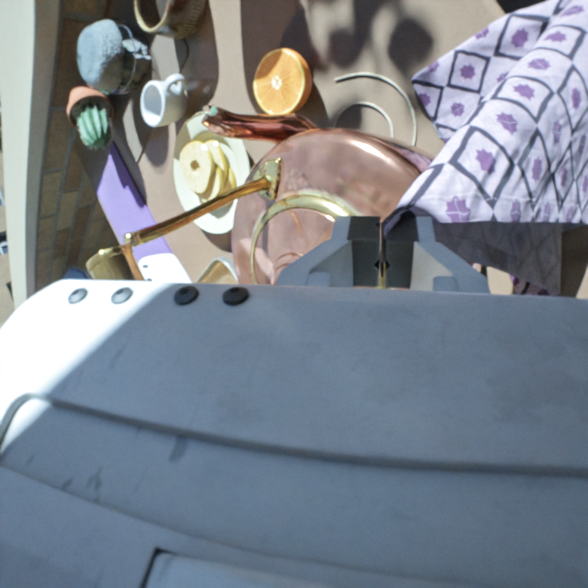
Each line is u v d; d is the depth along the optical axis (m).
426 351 0.061
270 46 0.370
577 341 0.056
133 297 0.085
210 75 0.444
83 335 0.077
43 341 0.078
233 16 0.384
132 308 0.082
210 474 0.053
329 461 0.052
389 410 0.054
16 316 0.088
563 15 0.181
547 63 0.163
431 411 0.053
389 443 0.050
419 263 0.101
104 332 0.077
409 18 0.270
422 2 0.258
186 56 0.455
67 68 0.616
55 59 0.585
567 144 0.169
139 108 0.570
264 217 0.263
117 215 0.757
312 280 0.091
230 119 0.242
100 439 0.060
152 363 0.068
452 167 0.127
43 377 0.070
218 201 0.223
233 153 0.463
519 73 0.164
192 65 0.458
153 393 0.063
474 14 0.238
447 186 0.123
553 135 0.158
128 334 0.075
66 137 0.789
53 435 0.061
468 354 0.059
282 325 0.071
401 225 0.107
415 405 0.054
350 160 0.216
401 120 0.314
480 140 0.137
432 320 0.066
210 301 0.079
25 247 1.078
